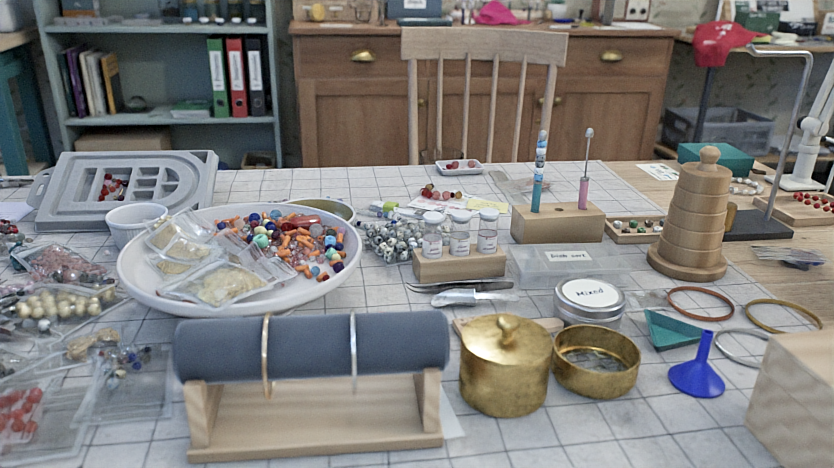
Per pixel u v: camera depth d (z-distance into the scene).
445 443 0.495
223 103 2.694
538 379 0.514
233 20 2.546
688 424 0.522
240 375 0.460
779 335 0.486
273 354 0.457
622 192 1.012
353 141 2.640
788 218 0.910
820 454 0.444
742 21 2.795
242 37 2.684
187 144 2.936
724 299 0.704
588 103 2.729
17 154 2.473
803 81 0.813
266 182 1.015
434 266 0.718
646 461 0.483
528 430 0.511
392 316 0.480
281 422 0.493
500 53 1.632
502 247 0.818
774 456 0.489
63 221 0.820
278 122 2.686
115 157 0.905
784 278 0.763
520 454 0.487
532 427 0.514
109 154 0.904
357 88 2.545
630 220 0.873
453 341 0.622
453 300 0.687
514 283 0.732
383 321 0.475
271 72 2.597
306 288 0.611
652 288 0.729
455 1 2.880
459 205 0.941
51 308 0.633
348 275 0.617
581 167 1.122
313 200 0.855
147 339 0.613
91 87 2.584
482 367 0.509
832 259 0.813
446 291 0.690
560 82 2.664
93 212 0.836
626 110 2.769
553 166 1.123
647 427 0.517
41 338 0.610
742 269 0.781
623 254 0.808
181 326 0.461
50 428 0.500
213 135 2.938
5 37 2.341
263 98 2.645
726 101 3.293
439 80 1.646
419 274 0.720
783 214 0.919
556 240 0.818
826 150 3.075
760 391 0.500
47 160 2.760
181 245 0.653
